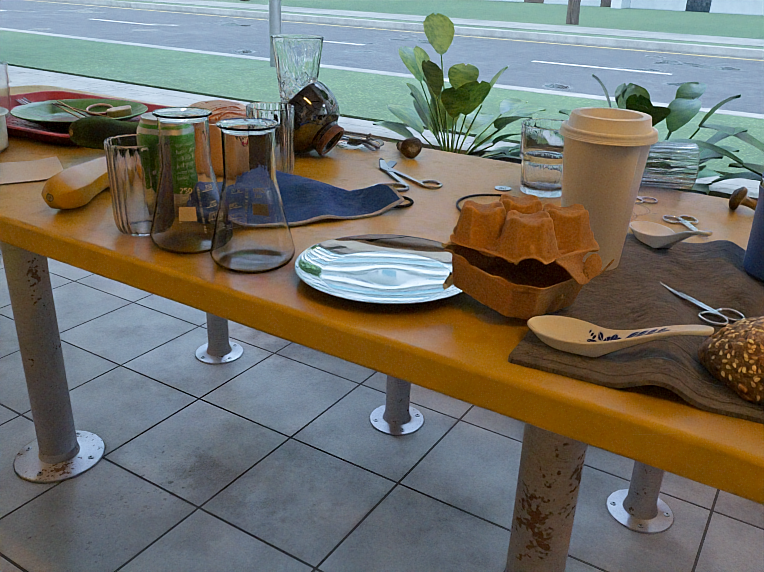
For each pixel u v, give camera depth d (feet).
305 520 4.839
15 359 6.647
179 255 2.454
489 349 1.914
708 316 2.117
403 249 2.532
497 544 4.697
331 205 2.954
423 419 5.958
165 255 2.450
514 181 3.494
